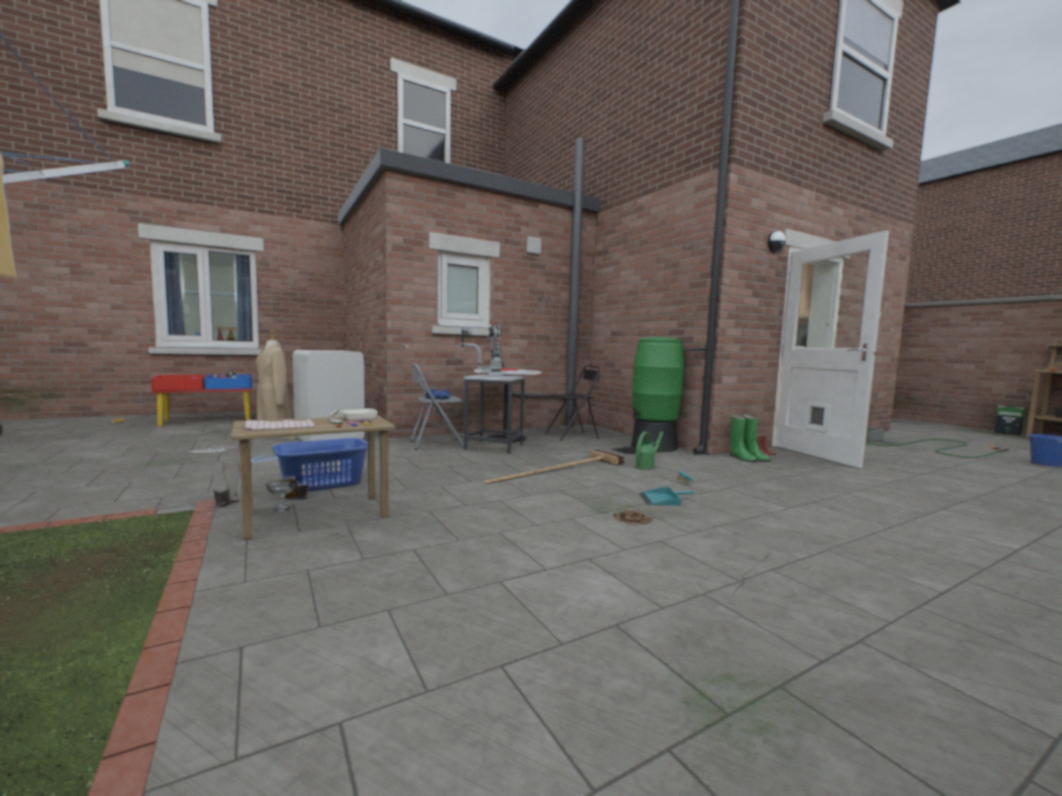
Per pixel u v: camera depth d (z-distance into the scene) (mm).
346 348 6793
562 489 3201
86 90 5196
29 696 1243
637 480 3473
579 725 1200
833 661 1479
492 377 4264
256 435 2205
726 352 4348
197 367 5990
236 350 6134
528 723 1200
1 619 1574
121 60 5299
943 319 6851
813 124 4609
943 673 1434
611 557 2174
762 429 4756
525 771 1064
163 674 1337
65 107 5129
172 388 5063
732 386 4442
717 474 3707
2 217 1323
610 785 1038
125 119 5317
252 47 5899
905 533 2571
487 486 3221
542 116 6710
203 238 5861
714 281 4201
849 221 5124
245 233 6083
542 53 6656
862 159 5113
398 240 4592
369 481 2861
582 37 5852
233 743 1117
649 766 1087
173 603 1695
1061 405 5872
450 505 2817
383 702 1258
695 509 2868
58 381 5352
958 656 1518
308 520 2519
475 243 4982
